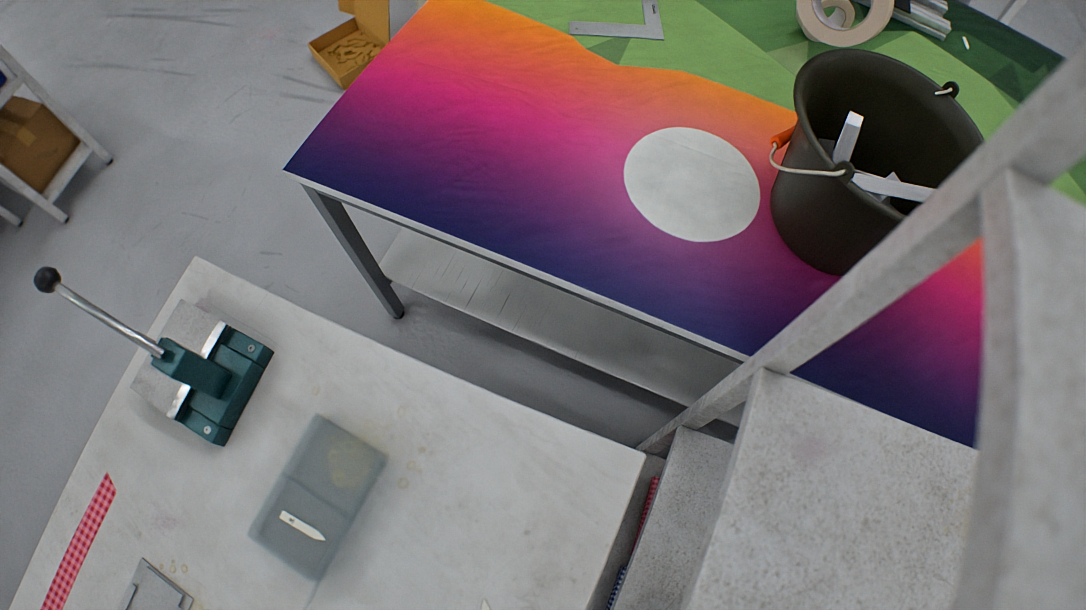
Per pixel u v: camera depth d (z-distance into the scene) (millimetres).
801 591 440
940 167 654
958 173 251
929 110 644
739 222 796
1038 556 134
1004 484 150
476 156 847
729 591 444
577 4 1018
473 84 917
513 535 542
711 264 766
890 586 436
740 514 474
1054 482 144
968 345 709
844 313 386
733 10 1024
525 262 767
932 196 277
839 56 643
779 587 443
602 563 529
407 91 913
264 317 645
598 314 1259
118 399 595
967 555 154
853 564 448
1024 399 157
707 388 1184
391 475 567
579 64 938
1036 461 147
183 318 605
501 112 887
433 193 818
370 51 1970
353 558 528
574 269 762
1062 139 178
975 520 158
